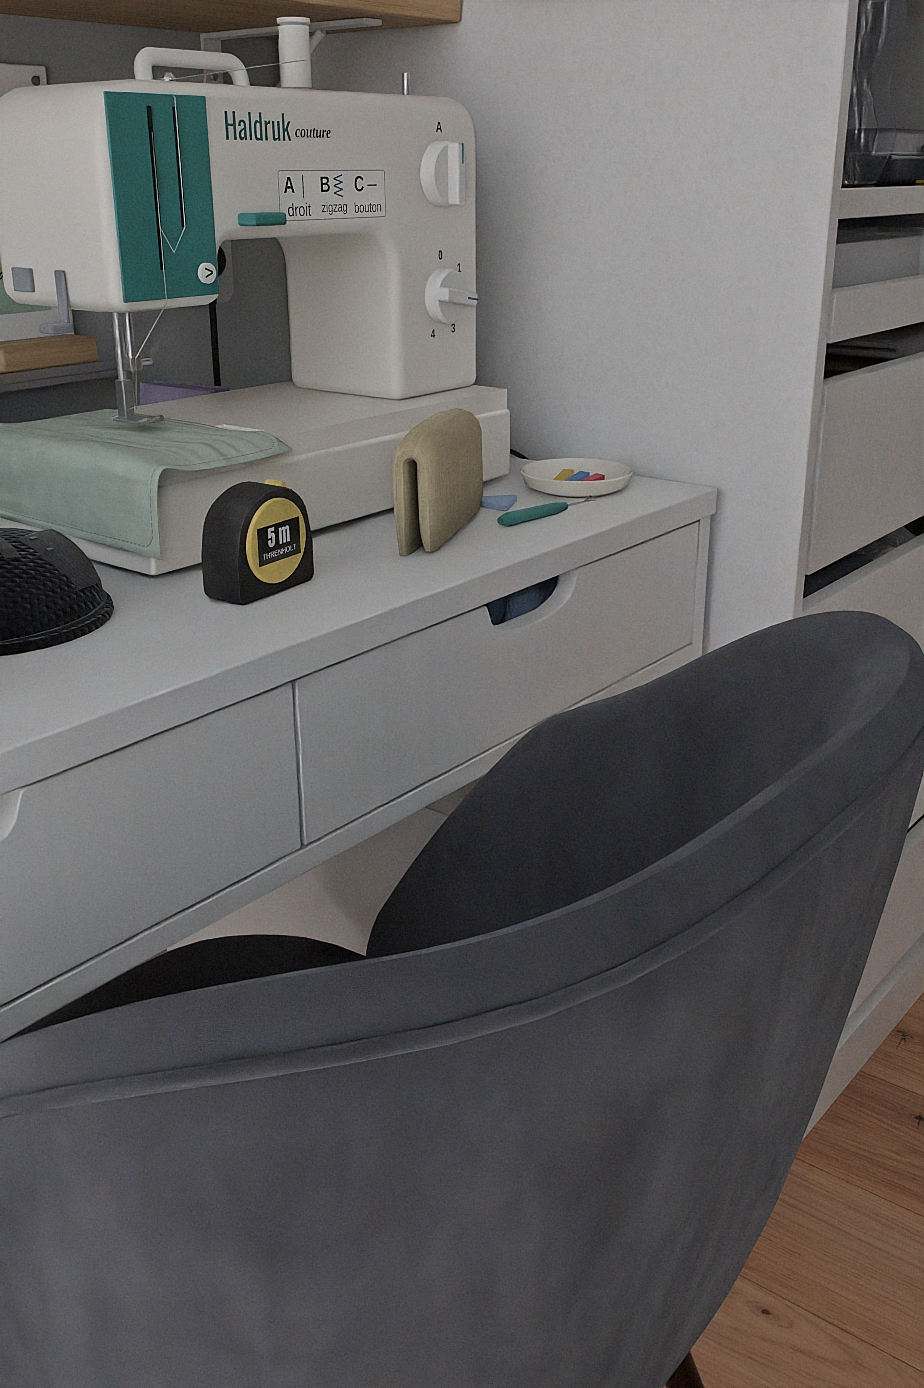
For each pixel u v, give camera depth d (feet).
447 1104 1.251
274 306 4.458
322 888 3.784
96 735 2.138
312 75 4.150
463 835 2.971
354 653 2.592
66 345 3.625
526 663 3.104
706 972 1.416
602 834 2.710
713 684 2.487
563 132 3.663
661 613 3.568
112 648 2.430
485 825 2.918
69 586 2.500
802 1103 1.986
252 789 2.471
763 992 1.565
